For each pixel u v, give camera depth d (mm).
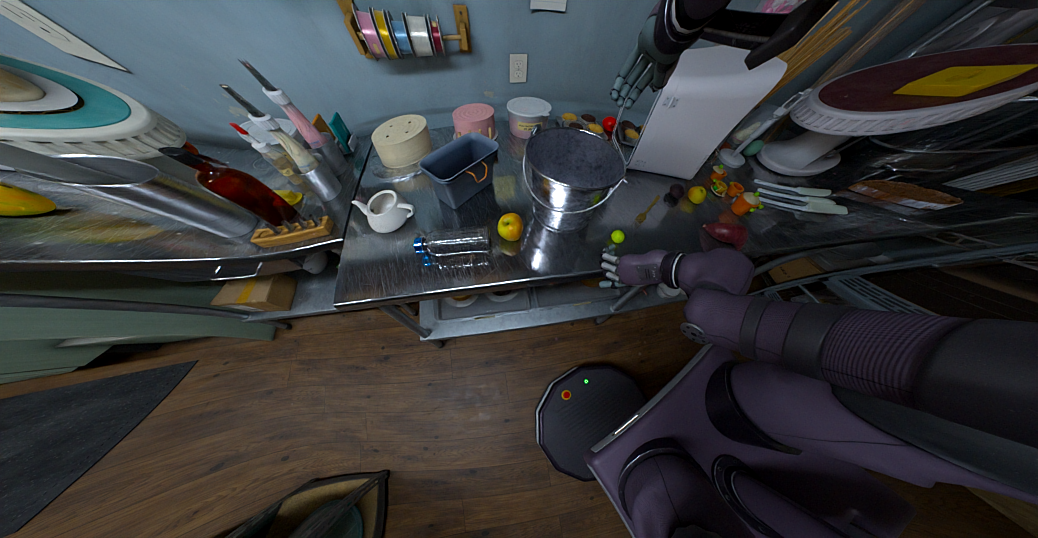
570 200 527
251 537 1014
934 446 278
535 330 1499
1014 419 138
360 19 559
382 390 1309
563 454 995
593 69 796
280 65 671
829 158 873
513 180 754
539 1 611
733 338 218
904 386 149
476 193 727
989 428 144
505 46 696
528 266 628
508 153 813
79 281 937
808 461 386
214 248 629
